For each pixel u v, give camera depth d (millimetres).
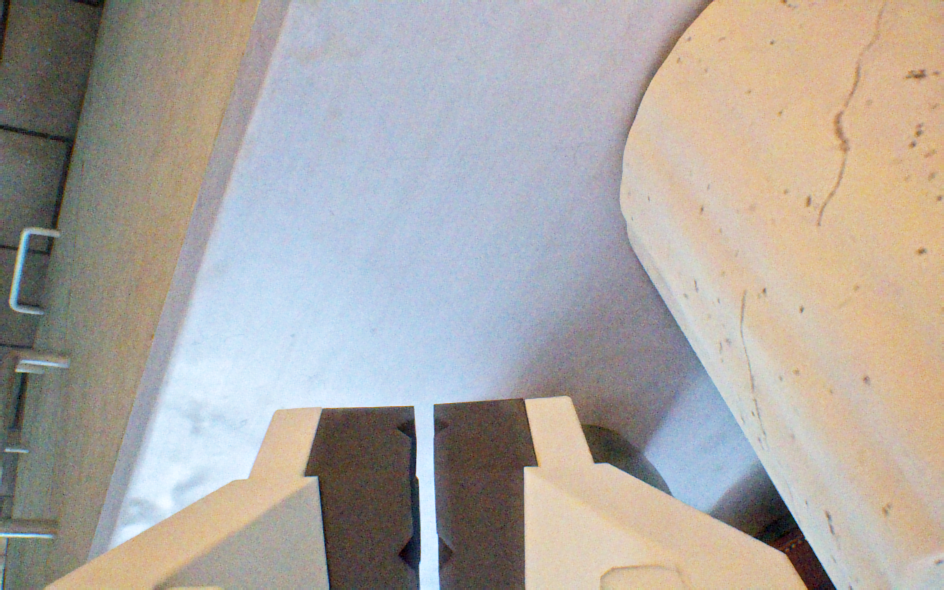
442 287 236
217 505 72
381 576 81
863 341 142
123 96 504
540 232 232
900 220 142
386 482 78
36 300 1305
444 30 185
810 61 168
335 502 78
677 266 199
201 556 64
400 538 80
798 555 356
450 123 201
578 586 73
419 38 184
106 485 308
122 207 405
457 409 90
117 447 297
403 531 79
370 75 187
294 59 180
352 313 234
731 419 323
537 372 272
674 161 195
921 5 160
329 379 249
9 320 1316
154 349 252
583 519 71
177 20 336
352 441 83
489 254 233
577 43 195
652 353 282
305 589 77
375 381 255
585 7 190
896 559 135
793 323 159
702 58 190
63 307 706
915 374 134
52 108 1108
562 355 270
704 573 60
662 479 291
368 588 81
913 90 150
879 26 163
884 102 152
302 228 210
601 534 69
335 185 204
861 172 151
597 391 288
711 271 181
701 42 191
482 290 241
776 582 59
